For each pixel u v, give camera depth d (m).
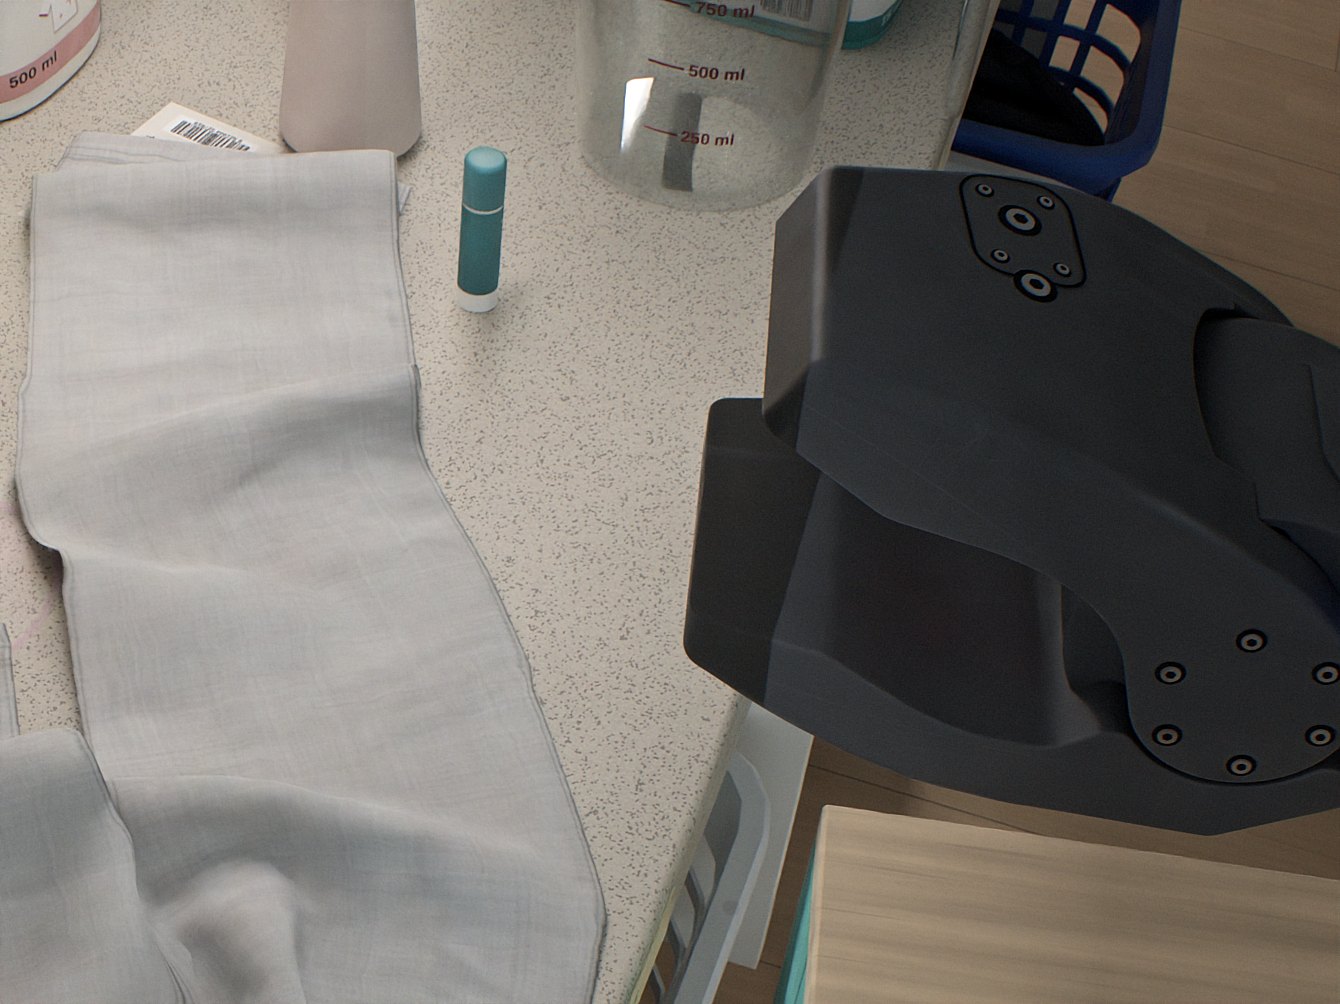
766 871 1.781
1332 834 1.915
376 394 0.915
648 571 0.893
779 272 0.461
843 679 0.471
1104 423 0.424
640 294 0.985
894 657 0.475
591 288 0.988
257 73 1.084
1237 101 2.507
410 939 0.795
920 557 0.493
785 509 0.492
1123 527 0.423
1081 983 0.762
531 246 1.005
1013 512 0.429
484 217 0.947
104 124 1.066
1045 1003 0.758
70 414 0.951
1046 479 0.422
